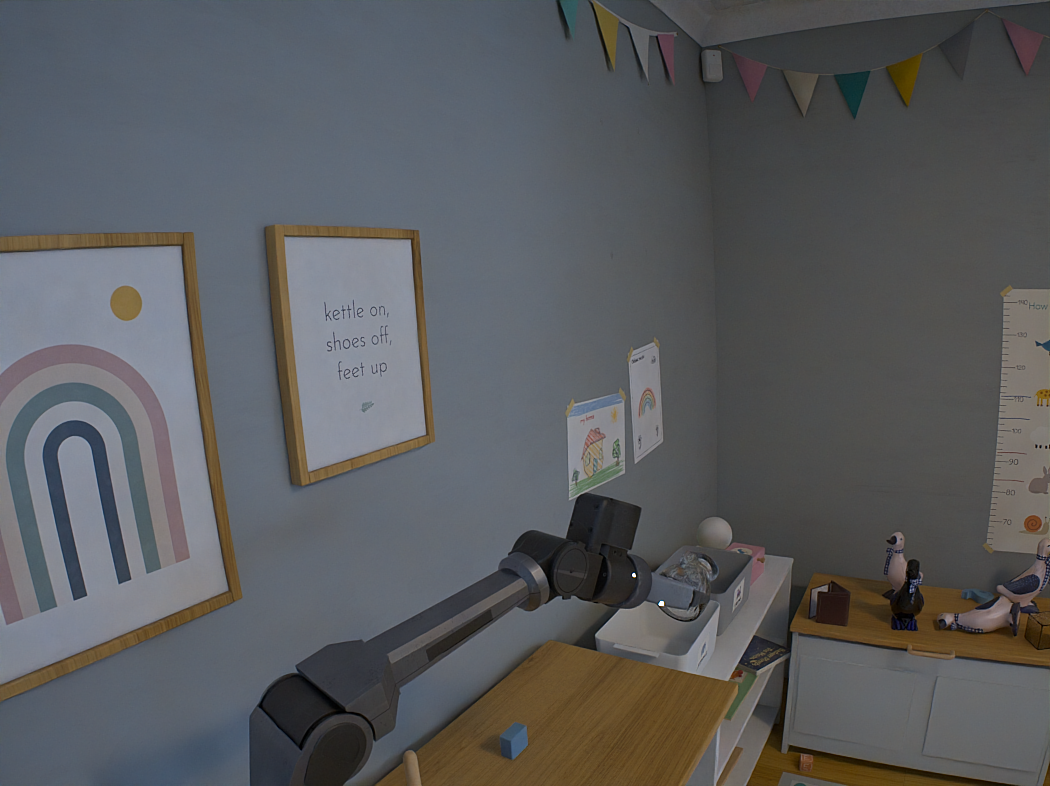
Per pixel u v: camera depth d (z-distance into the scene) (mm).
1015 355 1811
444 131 1063
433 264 1060
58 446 577
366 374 928
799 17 1954
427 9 1006
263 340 799
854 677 1797
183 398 694
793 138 2065
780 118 2074
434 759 1011
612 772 957
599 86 1519
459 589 1155
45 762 561
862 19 1858
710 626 1450
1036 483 1828
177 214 688
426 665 522
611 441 1639
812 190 2066
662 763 967
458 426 1134
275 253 784
